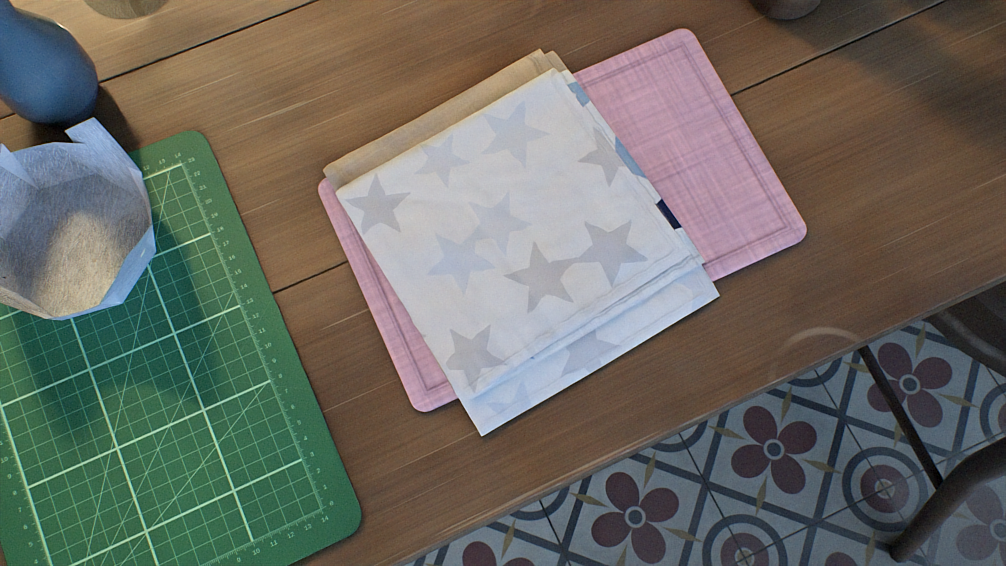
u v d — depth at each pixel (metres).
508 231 0.634
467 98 0.666
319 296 0.633
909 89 0.678
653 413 0.612
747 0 0.698
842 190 0.656
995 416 1.374
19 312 0.626
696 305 0.630
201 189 0.651
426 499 0.596
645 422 0.610
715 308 0.632
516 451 0.604
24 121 0.667
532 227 0.635
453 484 0.598
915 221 0.650
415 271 0.626
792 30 0.691
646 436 0.608
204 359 0.617
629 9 0.696
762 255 0.640
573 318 0.619
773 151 0.664
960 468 1.100
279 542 0.585
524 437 0.607
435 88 0.677
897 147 0.666
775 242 0.642
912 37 0.690
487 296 0.621
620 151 0.653
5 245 0.636
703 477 1.346
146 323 0.624
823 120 0.671
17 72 0.604
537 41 0.688
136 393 0.611
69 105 0.637
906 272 0.640
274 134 0.666
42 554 0.583
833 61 0.684
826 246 0.645
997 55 0.686
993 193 0.656
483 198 0.641
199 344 0.620
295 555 0.583
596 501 1.336
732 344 0.625
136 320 0.624
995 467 1.034
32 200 0.647
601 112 0.669
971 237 0.647
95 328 0.623
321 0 0.696
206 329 0.623
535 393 0.612
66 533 0.587
